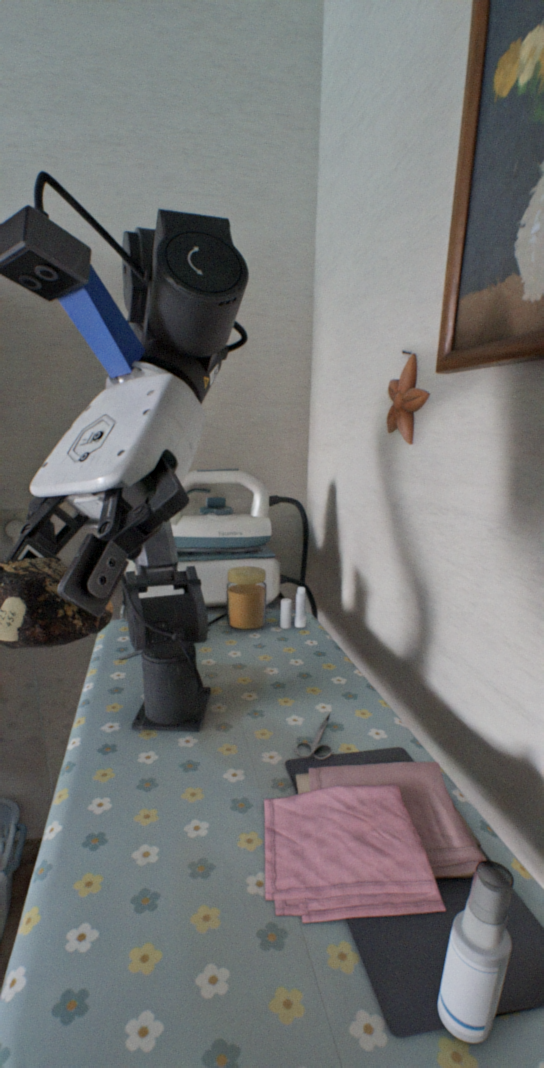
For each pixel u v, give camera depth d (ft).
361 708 2.116
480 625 2.021
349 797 1.501
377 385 2.843
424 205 2.261
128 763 1.755
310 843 1.381
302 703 2.151
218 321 1.085
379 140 2.658
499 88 1.703
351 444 3.271
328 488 3.759
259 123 3.467
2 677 4.295
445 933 1.153
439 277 2.176
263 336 3.879
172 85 3.316
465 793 2.177
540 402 1.642
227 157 3.492
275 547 4.397
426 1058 0.925
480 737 2.054
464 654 2.141
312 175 3.617
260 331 3.864
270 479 4.215
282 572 4.476
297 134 3.526
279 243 3.709
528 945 1.125
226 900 1.242
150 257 1.246
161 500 0.972
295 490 4.281
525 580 1.755
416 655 2.557
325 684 2.313
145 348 1.203
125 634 2.854
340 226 3.257
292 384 4.023
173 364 1.178
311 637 2.834
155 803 1.567
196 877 1.306
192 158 3.457
